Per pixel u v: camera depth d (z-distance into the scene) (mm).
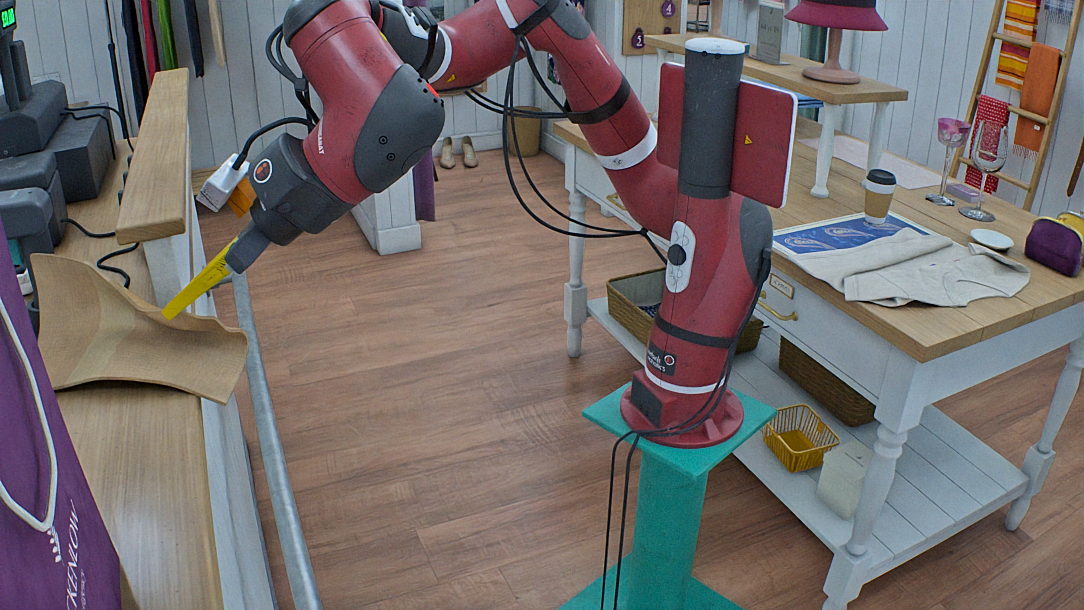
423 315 2836
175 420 730
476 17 1039
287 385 2426
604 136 1180
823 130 1641
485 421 2265
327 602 1651
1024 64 2774
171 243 833
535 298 2952
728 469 2059
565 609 1629
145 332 855
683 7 3370
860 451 1625
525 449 2149
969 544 1749
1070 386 1550
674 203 1203
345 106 689
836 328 1354
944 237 1448
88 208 1281
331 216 736
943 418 1918
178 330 866
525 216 3699
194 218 1704
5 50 1191
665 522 1342
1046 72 2630
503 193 3986
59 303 851
